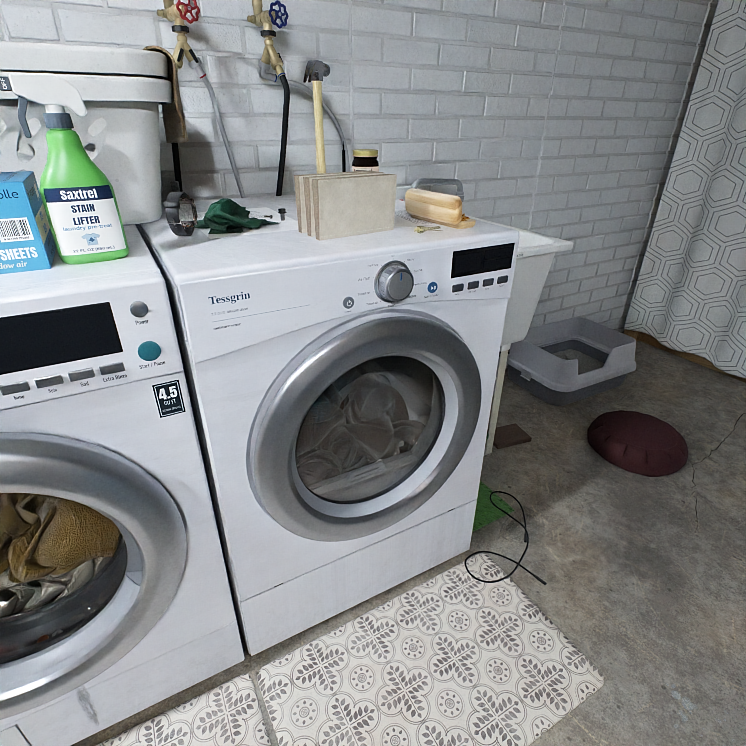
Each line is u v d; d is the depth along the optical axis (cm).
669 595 132.8
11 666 81.5
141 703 102.8
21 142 83.7
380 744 99.9
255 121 143.5
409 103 164.4
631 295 280.6
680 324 249.5
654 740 101.8
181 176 140.2
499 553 145.4
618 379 230.8
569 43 185.4
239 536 95.9
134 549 84.2
